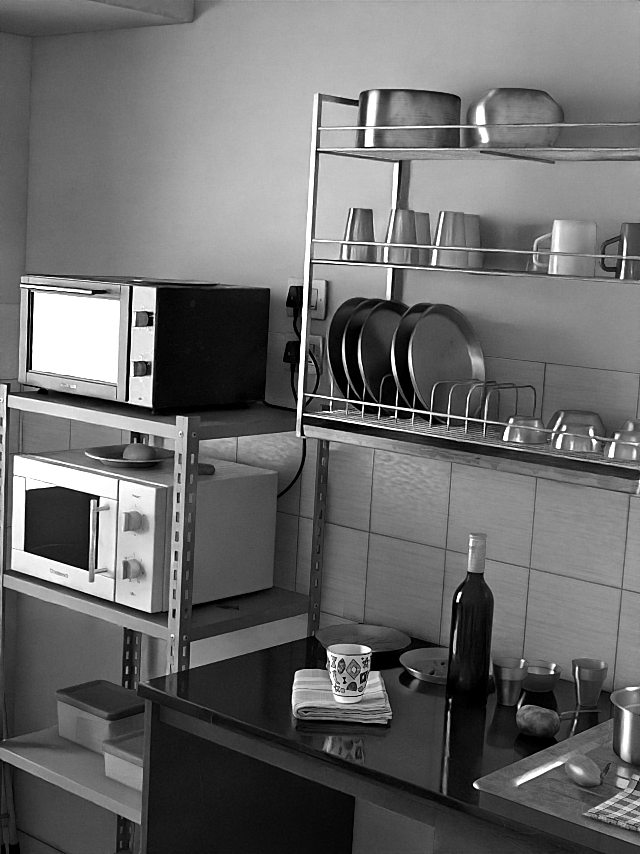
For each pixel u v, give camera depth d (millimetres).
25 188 3615
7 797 3628
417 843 2903
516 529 2684
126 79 3341
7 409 3030
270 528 2972
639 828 1939
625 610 2538
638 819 1976
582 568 2593
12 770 3832
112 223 3409
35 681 3738
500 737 2302
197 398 2826
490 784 2089
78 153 3477
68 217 3518
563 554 2618
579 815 1989
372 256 2631
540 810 2005
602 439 2246
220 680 2521
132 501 2752
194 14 3175
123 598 2790
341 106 2907
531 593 2671
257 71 3058
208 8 3145
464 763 2176
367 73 2856
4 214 3576
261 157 3067
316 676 2515
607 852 1874
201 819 2631
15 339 3648
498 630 2727
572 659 2620
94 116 3427
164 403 2758
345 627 2864
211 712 2360
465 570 2770
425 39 2754
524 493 2666
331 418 2625
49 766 3001
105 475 2815
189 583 2678
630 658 2538
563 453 2314
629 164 2479
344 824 2979
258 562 2957
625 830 1944
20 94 3564
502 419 2688
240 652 3213
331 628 2846
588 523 2578
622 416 2517
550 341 2612
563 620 2627
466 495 2756
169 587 2765
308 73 2961
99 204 3436
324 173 2950
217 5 3125
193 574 2812
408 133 2529
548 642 2652
